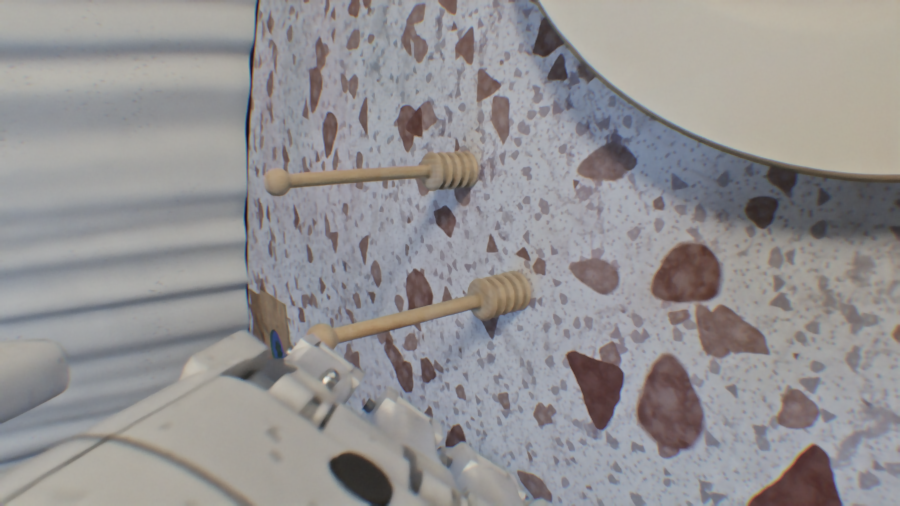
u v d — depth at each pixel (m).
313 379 0.063
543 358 0.232
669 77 0.139
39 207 0.529
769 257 0.138
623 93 0.151
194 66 0.584
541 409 0.237
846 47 0.097
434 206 0.292
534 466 0.247
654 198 0.171
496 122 0.236
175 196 0.646
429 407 0.331
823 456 0.124
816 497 0.126
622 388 0.194
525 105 0.219
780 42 0.112
